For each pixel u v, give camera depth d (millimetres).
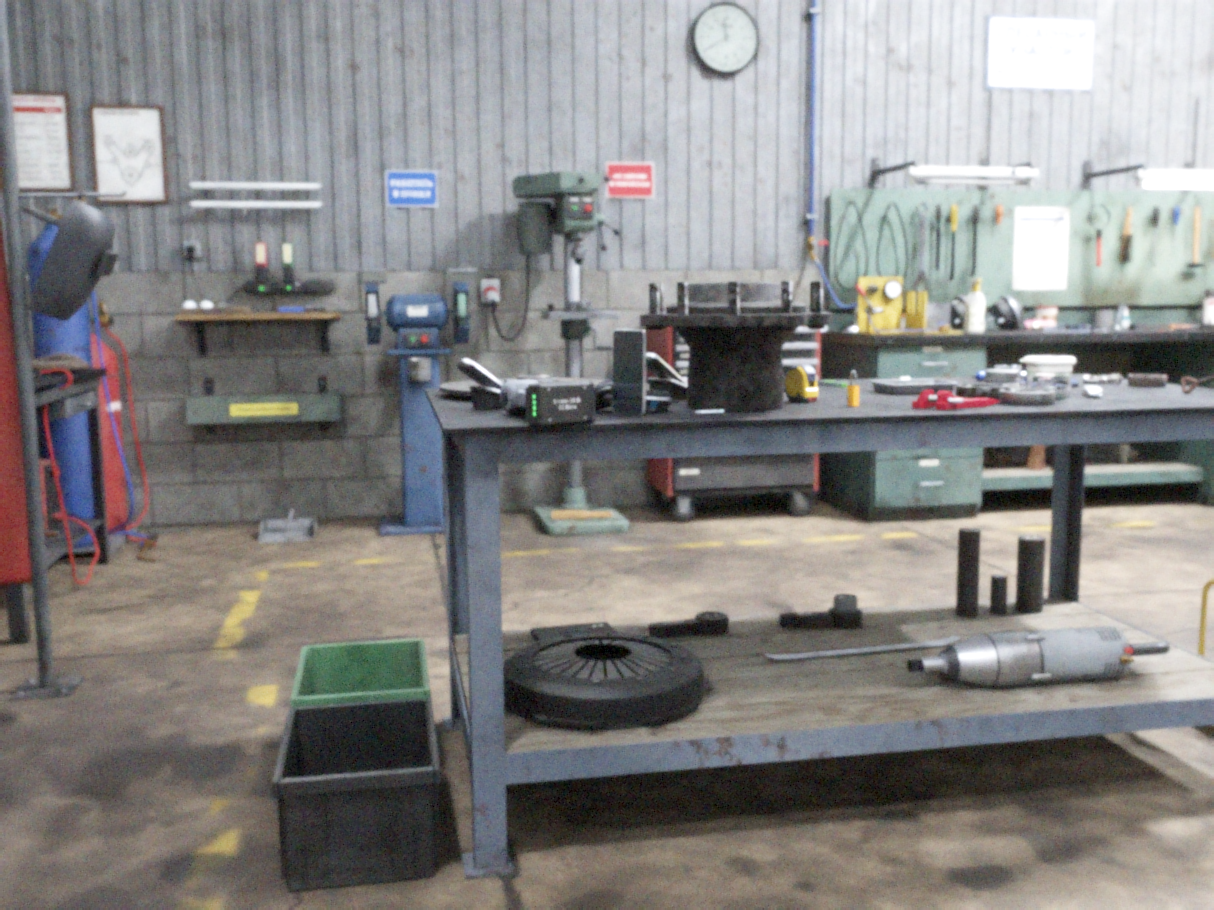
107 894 2165
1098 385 2893
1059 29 6146
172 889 2182
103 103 5336
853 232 6036
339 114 5533
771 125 5935
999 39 6092
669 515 5823
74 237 3078
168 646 3702
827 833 2388
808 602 4168
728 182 5931
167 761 2783
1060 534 3285
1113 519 5635
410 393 5403
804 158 5981
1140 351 6407
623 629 3031
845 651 2804
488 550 2158
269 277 5568
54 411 4319
